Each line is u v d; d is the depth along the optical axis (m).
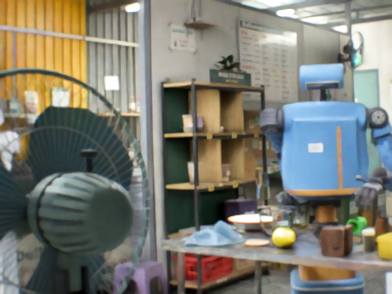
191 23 4.640
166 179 4.399
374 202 6.568
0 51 6.067
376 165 8.701
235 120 4.765
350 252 2.031
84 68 6.988
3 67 6.093
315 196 2.800
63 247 0.804
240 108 4.737
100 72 7.159
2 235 0.880
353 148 2.820
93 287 0.993
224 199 4.981
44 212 0.805
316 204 2.902
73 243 0.794
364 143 2.853
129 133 1.027
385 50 8.581
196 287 4.237
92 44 7.097
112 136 1.025
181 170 4.562
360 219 2.420
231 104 4.787
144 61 4.321
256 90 4.878
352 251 2.047
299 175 2.824
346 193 2.794
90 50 7.041
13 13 6.204
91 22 7.063
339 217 5.768
